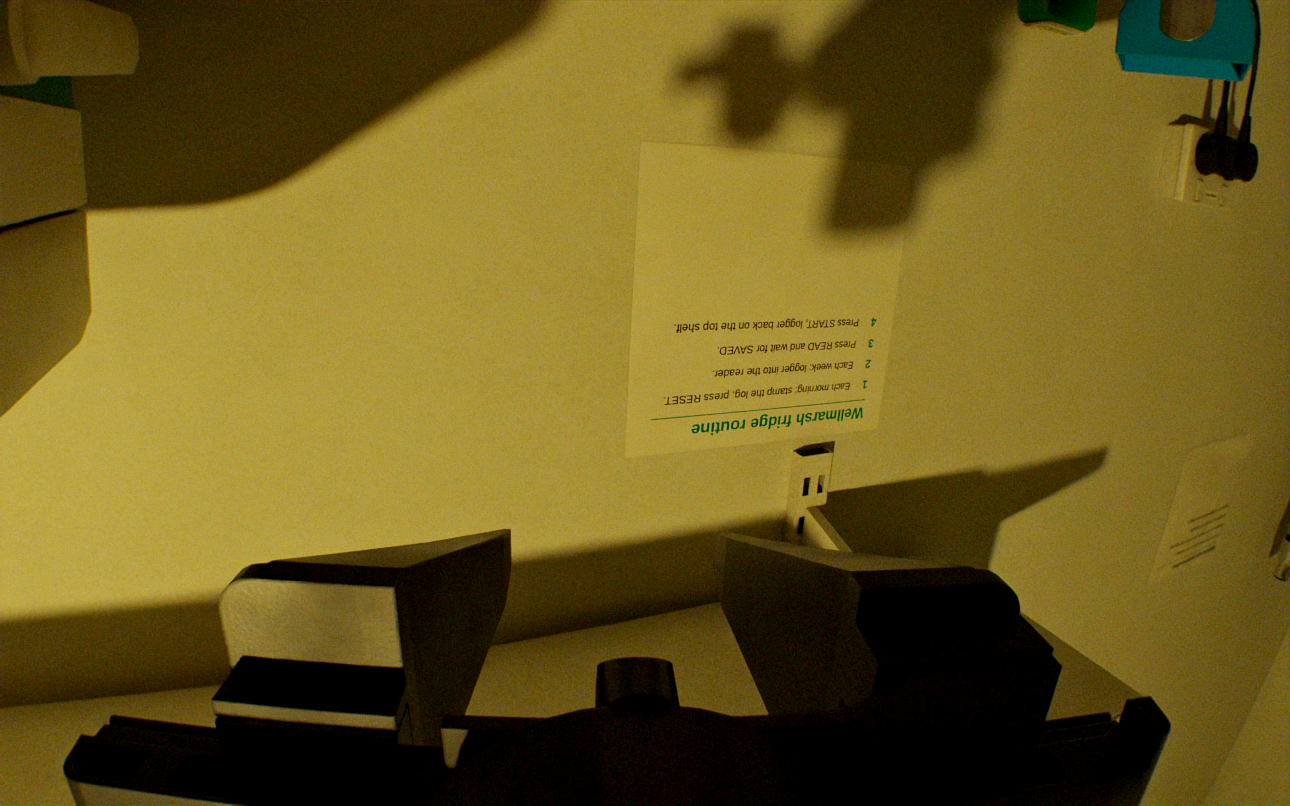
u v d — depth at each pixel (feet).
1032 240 1.886
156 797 0.283
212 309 1.177
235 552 1.318
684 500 1.687
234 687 0.328
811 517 1.763
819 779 0.275
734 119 1.447
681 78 1.378
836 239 1.624
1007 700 0.331
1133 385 2.303
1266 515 3.258
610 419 1.549
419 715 0.374
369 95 1.174
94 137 1.014
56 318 0.643
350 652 0.340
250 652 0.337
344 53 1.135
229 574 1.325
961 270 1.810
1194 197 2.002
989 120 1.704
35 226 0.581
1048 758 0.339
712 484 1.704
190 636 1.327
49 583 1.181
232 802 0.286
